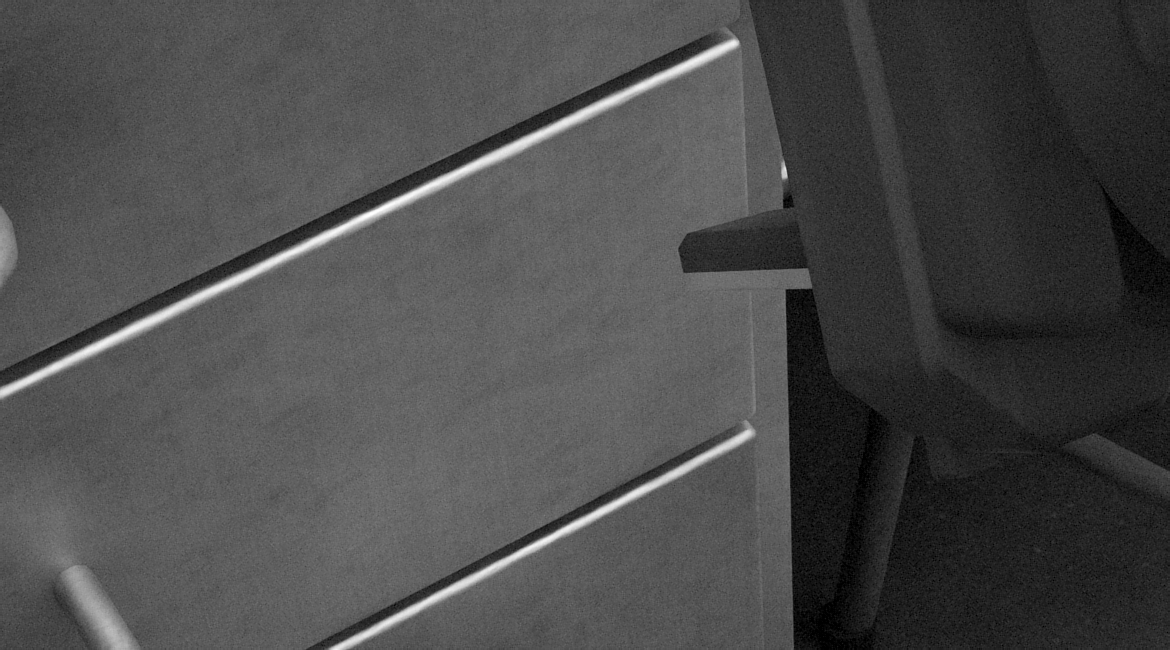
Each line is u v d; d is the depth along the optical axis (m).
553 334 0.654
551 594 0.717
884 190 0.377
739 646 0.780
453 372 0.643
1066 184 0.347
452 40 0.578
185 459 0.612
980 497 1.470
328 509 0.649
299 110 0.567
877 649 1.409
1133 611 1.413
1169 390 0.399
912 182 0.375
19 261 0.551
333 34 0.560
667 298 0.668
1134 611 1.413
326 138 0.576
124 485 0.607
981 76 0.357
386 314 0.619
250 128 0.563
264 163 0.571
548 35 0.593
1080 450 1.215
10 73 0.521
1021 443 0.386
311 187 0.582
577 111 0.615
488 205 0.615
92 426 0.590
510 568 0.700
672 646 0.762
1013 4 0.347
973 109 0.360
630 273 0.655
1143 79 0.305
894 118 0.375
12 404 0.574
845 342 0.393
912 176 0.375
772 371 0.744
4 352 0.564
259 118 0.563
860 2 0.373
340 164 0.583
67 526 0.605
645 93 0.620
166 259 0.573
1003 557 1.442
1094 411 0.391
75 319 0.569
